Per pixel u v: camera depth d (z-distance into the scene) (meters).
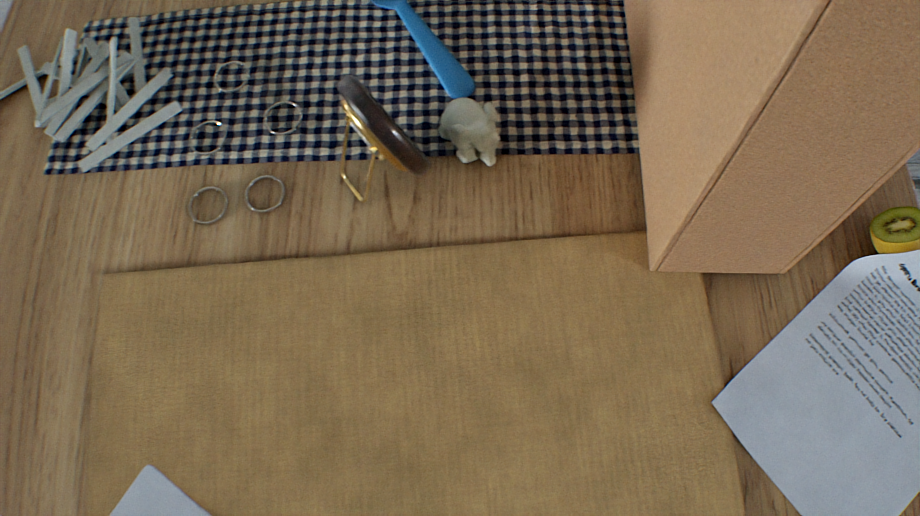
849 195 0.345
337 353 0.439
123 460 0.412
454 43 0.533
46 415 0.425
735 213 0.371
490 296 0.453
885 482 0.406
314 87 0.519
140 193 0.488
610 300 0.451
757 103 0.275
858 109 0.272
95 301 0.456
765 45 0.263
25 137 0.509
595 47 0.532
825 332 0.445
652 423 0.421
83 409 0.427
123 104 0.507
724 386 0.433
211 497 0.404
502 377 0.433
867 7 0.216
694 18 0.358
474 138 0.463
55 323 0.450
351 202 0.483
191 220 0.479
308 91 0.518
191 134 0.501
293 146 0.500
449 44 0.533
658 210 0.437
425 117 0.508
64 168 0.496
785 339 0.443
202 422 0.422
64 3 0.562
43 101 0.481
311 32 0.540
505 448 0.416
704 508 0.401
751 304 0.454
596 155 0.497
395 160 0.433
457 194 0.485
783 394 0.430
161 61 0.531
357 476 0.410
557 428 0.421
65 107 0.494
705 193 0.350
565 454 0.414
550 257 0.463
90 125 0.510
